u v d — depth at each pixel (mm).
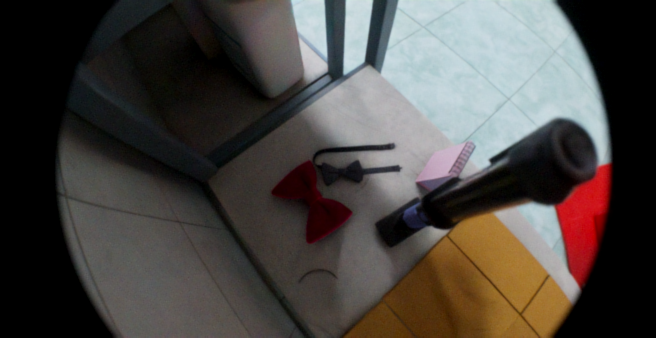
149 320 179
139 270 211
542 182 116
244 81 613
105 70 434
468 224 427
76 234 162
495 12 881
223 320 277
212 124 575
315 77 612
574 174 106
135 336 152
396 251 425
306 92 601
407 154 481
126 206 257
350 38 831
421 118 506
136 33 691
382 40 496
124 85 499
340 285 409
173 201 380
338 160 480
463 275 400
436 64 792
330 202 429
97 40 211
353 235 434
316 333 385
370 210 448
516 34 843
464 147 386
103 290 154
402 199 453
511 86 765
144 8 227
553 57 811
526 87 764
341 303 399
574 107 740
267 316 391
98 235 188
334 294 404
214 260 370
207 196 554
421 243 428
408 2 891
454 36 834
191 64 637
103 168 257
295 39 487
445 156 425
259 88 560
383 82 536
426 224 312
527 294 384
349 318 392
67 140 213
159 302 206
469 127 717
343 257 423
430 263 408
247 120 577
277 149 489
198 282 289
